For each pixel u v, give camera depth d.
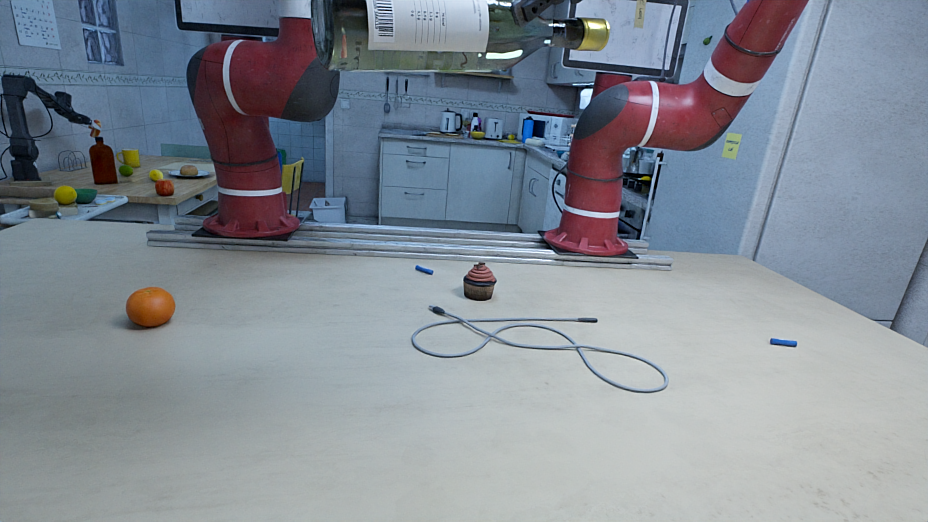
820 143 1.402
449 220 4.832
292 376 0.648
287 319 0.801
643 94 1.018
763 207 1.455
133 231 1.156
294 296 0.889
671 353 0.806
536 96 4.994
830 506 0.506
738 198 1.512
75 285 0.849
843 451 0.596
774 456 0.576
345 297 0.905
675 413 0.644
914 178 1.473
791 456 0.579
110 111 3.042
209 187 2.558
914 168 1.461
